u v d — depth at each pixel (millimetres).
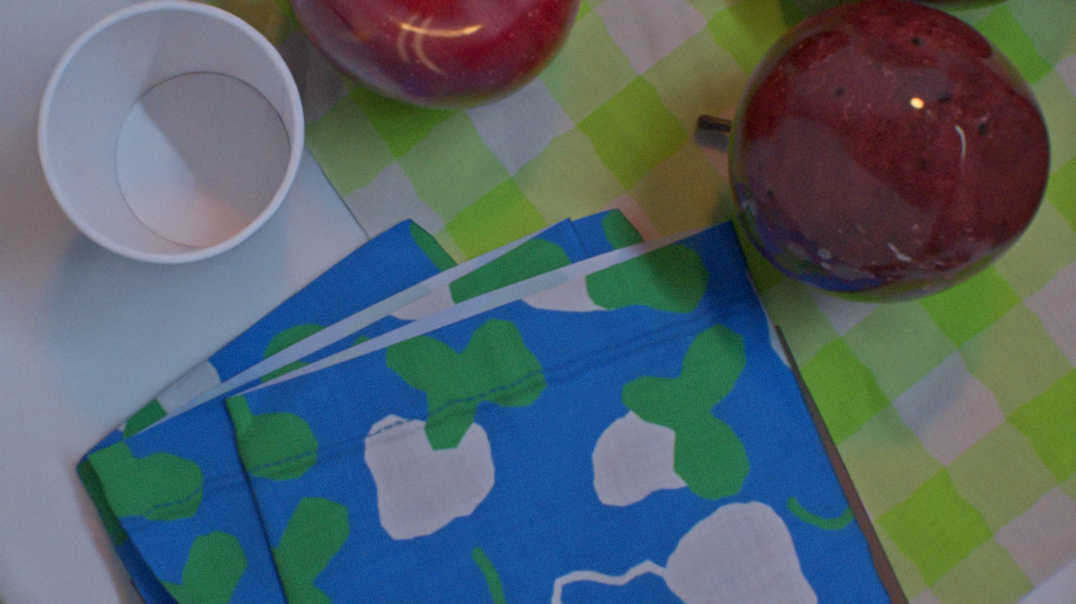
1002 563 476
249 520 466
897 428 477
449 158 481
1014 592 475
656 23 483
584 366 466
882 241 413
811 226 419
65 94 429
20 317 481
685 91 482
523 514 460
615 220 478
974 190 407
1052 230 480
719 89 482
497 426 463
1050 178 480
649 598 457
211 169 476
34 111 483
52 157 423
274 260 481
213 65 470
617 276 473
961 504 476
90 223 423
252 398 471
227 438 472
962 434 477
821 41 422
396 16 422
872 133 406
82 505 479
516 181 481
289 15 483
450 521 460
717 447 467
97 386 480
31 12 484
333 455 465
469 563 460
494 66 428
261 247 481
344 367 471
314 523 462
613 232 477
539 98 482
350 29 425
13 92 483
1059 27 482
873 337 479
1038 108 418
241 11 483
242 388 474
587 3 483
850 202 411
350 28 425
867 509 477
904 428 477
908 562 476
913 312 479
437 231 480
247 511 467
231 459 470
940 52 411
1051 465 477
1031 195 420
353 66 436
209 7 422
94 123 456
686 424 466
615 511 460
